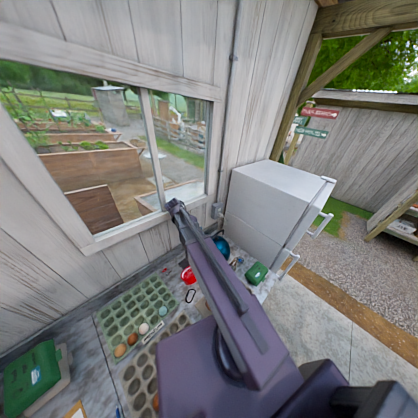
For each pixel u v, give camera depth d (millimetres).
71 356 542
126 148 3207
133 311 699
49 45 279
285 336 1398
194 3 418
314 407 316
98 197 893
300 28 807
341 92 3152
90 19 306
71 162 2656
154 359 574
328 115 2251
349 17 783
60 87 28903
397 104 2876
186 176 4135
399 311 1752
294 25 761
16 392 408
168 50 427
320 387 341
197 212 946
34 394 415
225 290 354
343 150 3683
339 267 2180
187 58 473
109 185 3205
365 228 3154
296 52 886
